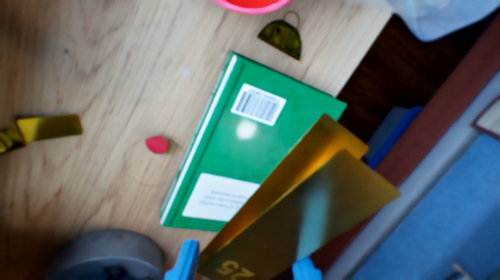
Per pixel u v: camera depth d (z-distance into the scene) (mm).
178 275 180
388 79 1322
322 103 340
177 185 340
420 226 1094
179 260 194
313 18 319
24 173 305
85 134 305
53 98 278
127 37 271
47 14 244
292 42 318
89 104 291
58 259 346
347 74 371
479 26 1333
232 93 297
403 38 1234
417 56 1307
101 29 262
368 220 1264
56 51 259
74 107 288
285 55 331
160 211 373
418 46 1280
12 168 299
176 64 298
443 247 1023
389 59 1266
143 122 318
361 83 1285
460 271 1132
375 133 1474
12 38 245
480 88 1056
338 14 326
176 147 347
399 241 1138
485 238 1059
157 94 307
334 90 377
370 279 1192
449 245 1016
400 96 1399
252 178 365
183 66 301
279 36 308
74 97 283
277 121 333
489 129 994
